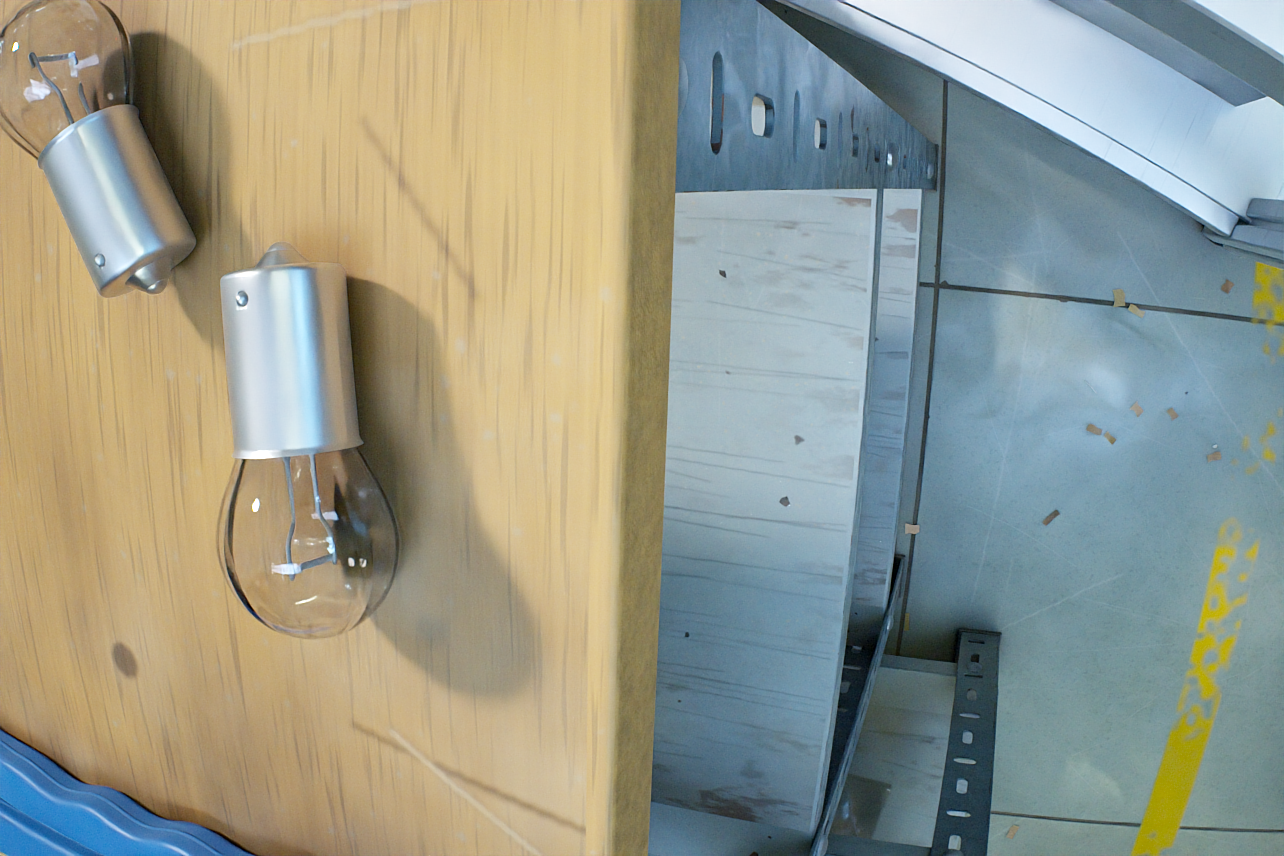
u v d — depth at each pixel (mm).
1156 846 931
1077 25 692
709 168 174
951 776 710
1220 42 216
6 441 156
